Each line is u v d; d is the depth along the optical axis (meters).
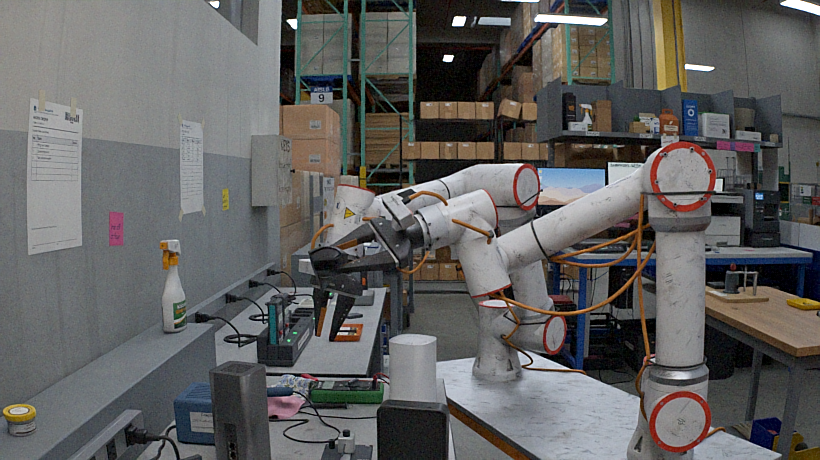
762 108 4.769
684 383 1.032
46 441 0.785
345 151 13.267
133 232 1.480
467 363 2.011
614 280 4.331
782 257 4.081
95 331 1.263
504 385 1.780
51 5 1.001
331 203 4.748
